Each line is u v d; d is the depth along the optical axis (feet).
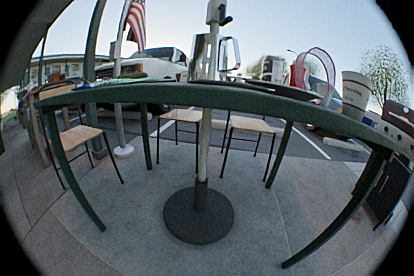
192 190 2.865
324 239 0.796
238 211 2.577
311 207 2.454
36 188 1.377
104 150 3.790
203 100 0.340
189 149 5.040
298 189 3.155
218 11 1.086
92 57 2.521
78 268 0.604
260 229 2.112
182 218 2.125
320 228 1.796
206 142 1.782
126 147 4.218
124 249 1.423
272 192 3.119
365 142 0.628
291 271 1.113
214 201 2.581
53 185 1.902
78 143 1.669
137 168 3.613
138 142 5.151
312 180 3.487
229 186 3.335
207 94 0.333
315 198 2.721
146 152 3.389
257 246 1.758
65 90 1.884
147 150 3.359
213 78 0.782
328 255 1.080
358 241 0.876
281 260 1.388
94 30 2.107
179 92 0.341
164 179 3.360
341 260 0.768
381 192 1.051
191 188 2.937
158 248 1.633
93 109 3.153
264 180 3.509
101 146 3.709
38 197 1.220
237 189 3.238
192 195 2.692
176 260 1.482
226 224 2.096
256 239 1.904
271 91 0.599
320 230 1.747
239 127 3.139
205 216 2.194
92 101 0.395
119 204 2.311
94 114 3.232
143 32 3.234
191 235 1.840
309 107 0.297
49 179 1.983
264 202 2.805
